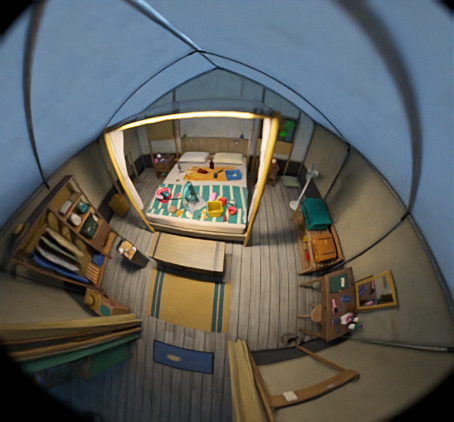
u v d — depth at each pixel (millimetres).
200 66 1346
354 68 157
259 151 3155
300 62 371
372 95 214
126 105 1247
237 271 1830
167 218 1824
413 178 238
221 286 1607
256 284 1666
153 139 2900
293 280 1690
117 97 792
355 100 369
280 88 1479
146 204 2635
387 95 137
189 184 1703
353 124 717
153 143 3042
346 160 1658
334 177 2018
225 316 1197
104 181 1895
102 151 1656
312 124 2565
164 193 1514
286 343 652
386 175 778
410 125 109
